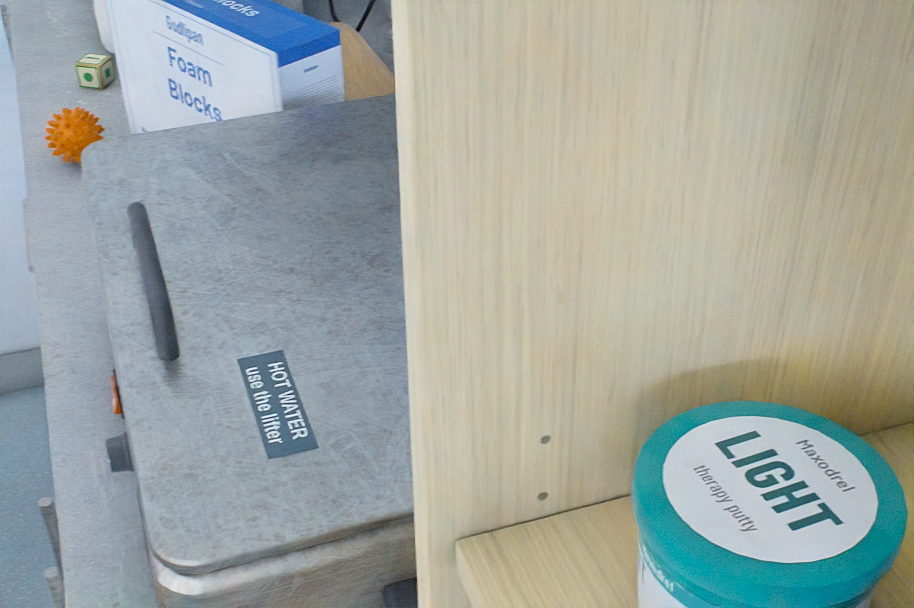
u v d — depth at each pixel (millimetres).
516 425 478
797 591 388
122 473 927
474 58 380
